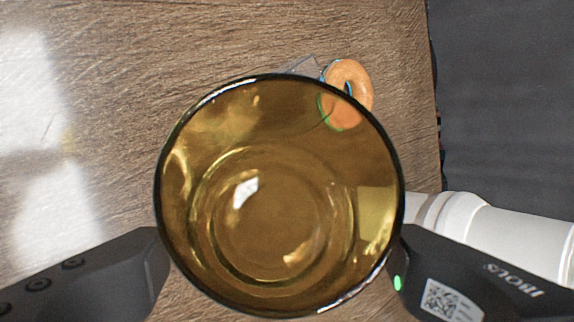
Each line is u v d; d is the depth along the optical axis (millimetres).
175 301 401
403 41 612
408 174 651
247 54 431
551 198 579
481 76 613
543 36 519
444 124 700
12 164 297
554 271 325
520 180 605
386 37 583
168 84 377
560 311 68
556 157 557
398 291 109
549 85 521
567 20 483
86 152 334
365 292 605
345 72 485
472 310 87
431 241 105
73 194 330
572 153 533
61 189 323
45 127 311
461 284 90
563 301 72
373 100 576
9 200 298
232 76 421
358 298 596
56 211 322
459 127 674
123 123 353
